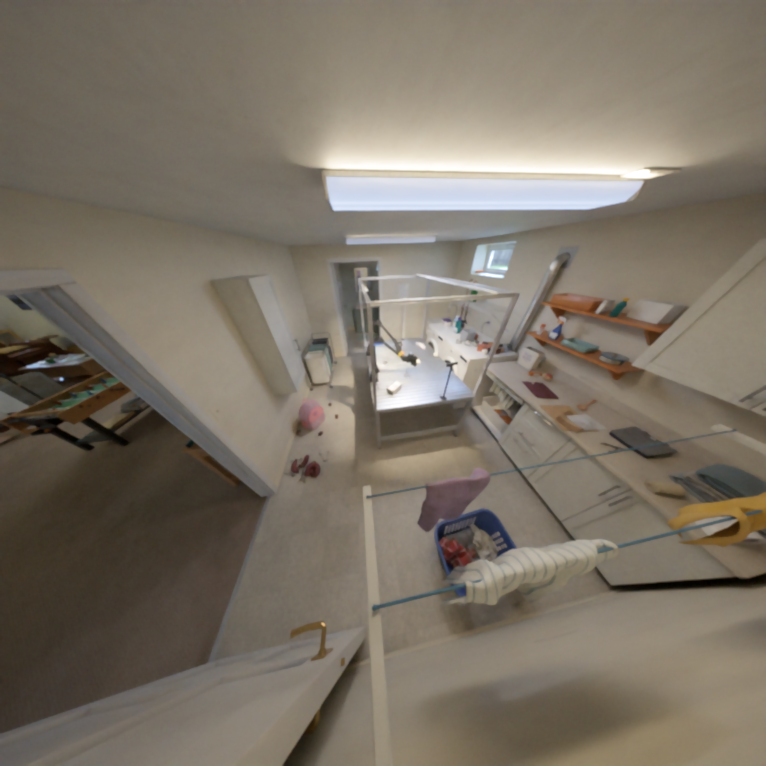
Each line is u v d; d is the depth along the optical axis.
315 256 3.001
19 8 0.169
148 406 2.634
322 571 1.324
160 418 2.693
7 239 0.527
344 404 2.834
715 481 0.866
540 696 0.416
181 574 1.332
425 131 0.355
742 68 0.251
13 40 0.193
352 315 5.520
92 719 0.475
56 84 0.240
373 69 0.235
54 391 2.983
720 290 0.840
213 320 1.242
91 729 0.342
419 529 1.511
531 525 1.512
